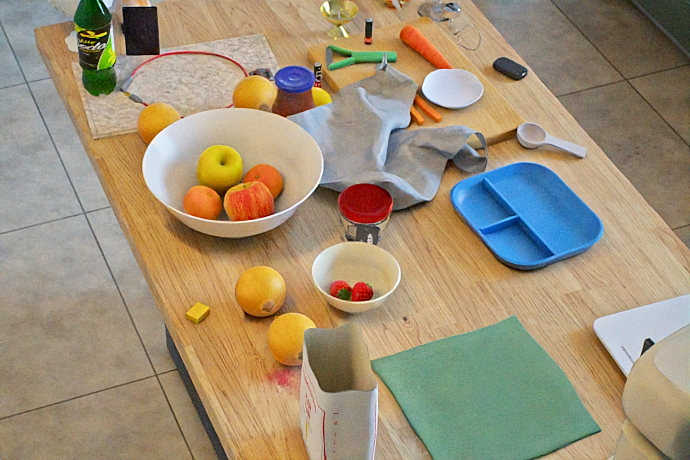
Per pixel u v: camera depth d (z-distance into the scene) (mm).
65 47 2590
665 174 3773
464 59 2536
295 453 1920
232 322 2095
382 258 2130
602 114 3957
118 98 2475
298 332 1985
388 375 2016
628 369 2011
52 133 3875
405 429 1952
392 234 2236
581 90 4036
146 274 2189
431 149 2329
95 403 3185
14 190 3704
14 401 3187
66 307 3400
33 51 4148
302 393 1869
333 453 1827
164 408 3176
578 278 2168
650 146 3857
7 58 4122
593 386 2011
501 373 2021
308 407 1839
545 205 2282
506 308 2121
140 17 2509
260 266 2080
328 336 1845
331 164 2309
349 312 2109
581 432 1944
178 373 3251
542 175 2324
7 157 3800
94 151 2377
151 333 3341
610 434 1949
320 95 2382
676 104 3993
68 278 3471
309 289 2146
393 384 2004
